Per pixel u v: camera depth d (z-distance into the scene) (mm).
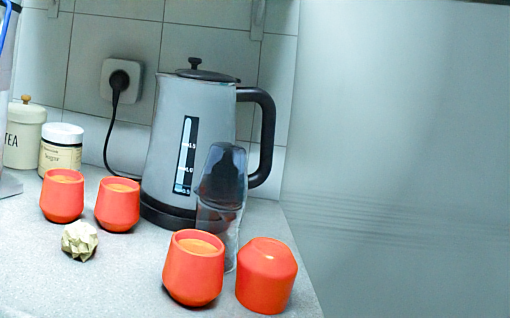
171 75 582
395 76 611
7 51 561
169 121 560
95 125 782
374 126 614
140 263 415
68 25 827
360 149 617
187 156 528
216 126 534
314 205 632
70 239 415
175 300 347
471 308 498
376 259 577
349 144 625
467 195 535
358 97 630
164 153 551
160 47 757
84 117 791
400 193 580
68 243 414
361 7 647
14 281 350
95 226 501
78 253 405
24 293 334
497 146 526
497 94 538
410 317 536
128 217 483
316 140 647
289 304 339
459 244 527
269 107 567
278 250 348
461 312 504
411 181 576
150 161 575
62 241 420
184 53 740
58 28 834
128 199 486
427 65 592
